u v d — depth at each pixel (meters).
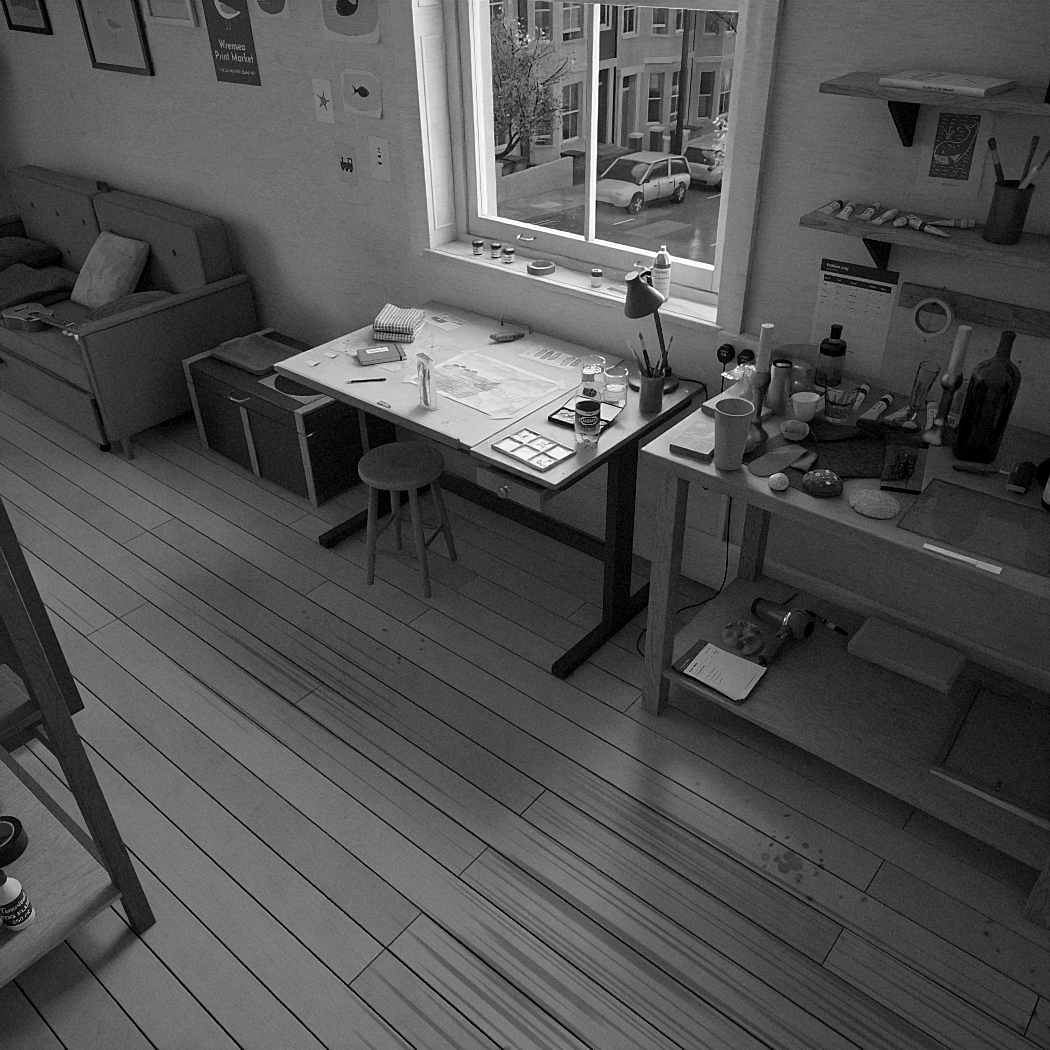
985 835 2.165
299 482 3.730
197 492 3.837
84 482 3.921
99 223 4.514
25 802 2.316
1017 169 2.090
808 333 2.601
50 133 4.914
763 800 2.482
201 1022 2.017
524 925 2.193
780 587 2.952
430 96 3.162
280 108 3.628
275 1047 1.970
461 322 3.316
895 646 2.671
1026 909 2.167
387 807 2.486
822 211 2.279
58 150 4.940
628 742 2.661
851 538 1.978
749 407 2.117
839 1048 1.947
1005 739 2.366
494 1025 2.000
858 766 2.343
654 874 2.301
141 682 2.907
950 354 2.371
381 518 3.650
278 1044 1.975
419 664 2.949
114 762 2.634
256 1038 1.987
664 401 2.772
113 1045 1.980
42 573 3.389
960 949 2.128
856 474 2.126
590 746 2.651
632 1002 2.036
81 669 2.959
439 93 3.188
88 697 2.853
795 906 2.221
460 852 2.364
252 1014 2.030
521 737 2.684
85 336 3.710
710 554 3.179
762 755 2.612
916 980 2.065
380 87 3.236
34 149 5.111
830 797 2.486
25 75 4.811
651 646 2.612
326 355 3.096
